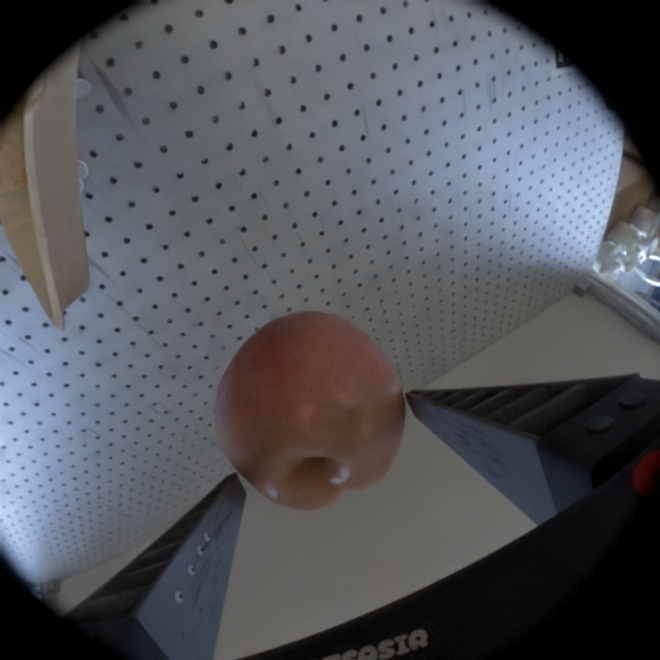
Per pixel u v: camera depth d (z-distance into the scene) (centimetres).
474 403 8.9
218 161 28.4
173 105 25.1
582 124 40.9
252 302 39.7
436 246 45.6
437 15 26.1
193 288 35.4
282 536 62.2
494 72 31.8
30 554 56.9
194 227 31.3
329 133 30.4
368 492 62.2
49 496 47.7
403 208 39.3
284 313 42.7
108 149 24.3
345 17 24.2
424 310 54.0
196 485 61.7
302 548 59.7
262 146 29.0
